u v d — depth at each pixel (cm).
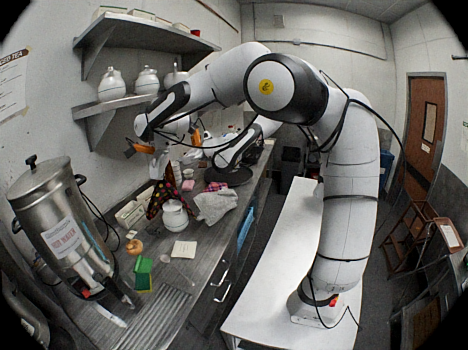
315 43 198.1
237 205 96.6
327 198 26.3
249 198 102.4
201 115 156.0
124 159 86.1
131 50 71.4
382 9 89.5
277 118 23.0
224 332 38.7
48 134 40.2
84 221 31.7
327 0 138.7
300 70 18.4
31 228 16.1
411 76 119.7
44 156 39.5
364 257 20.8
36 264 26.0
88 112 44.7
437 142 89.7
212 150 82.6
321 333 31.2
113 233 71.8
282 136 281.8
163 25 54.6
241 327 38.7
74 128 53.1
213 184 112.5
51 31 21.0
